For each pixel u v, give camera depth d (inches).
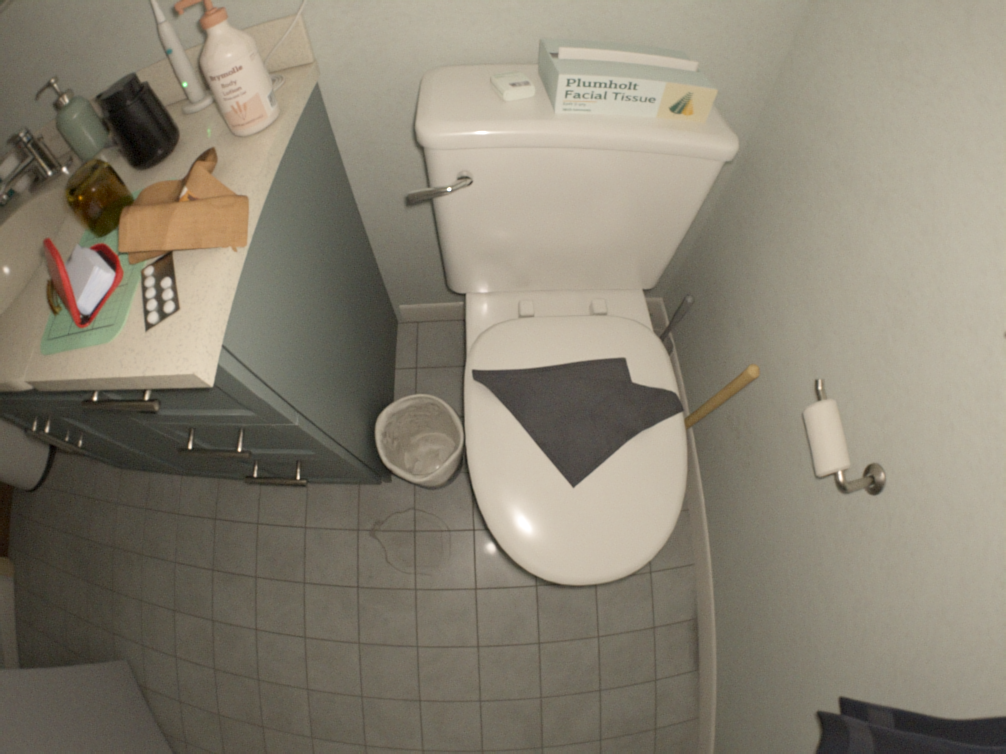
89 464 43.08
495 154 20.52
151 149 16.22
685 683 32.96
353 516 41.58
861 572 16.29
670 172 21.29
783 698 20.00
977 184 8.17
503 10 19.17
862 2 10.60
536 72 21.17
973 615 7.27
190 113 19.51
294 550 39.94
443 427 42.54
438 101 19.83
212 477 38.92
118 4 12.91
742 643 27.54
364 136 27.27
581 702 33.05
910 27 8.34
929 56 8.11
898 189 13.45
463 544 40.38
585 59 17.94
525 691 33.86
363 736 31.53
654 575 38.28
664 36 19.92
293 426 21.55
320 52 20.67
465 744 31.39
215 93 14.95
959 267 10.37
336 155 27.49
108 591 35.98
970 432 10.02
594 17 19.32
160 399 18.49
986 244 8.45
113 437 26.47
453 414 35.35
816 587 20.12
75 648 31.47
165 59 17.56
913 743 5.57
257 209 16.36
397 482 43.08
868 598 15.14
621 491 24.68
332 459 29.02
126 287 13.79
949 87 7.77
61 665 29.66
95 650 32.03
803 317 23.45
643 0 17.84
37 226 20.87
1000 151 6.18
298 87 19.40
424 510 41.86
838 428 17.32
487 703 33.39
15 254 20.63
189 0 10.73
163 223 12.79
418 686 34.23
